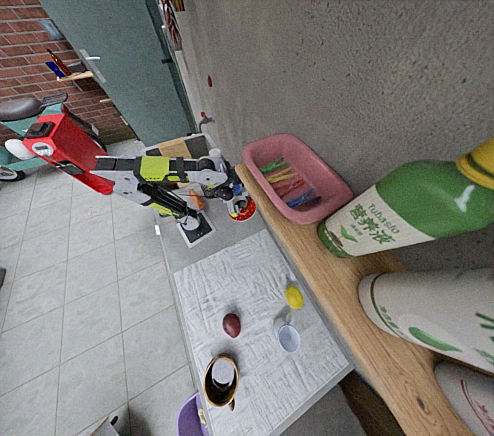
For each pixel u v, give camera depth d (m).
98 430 0.787
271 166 0.293
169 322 1.193
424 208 0.103
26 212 1.660
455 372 0.148
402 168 0.113
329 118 0.229
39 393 0.992
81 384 1.016
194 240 0.685
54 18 1.099
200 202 0.729
